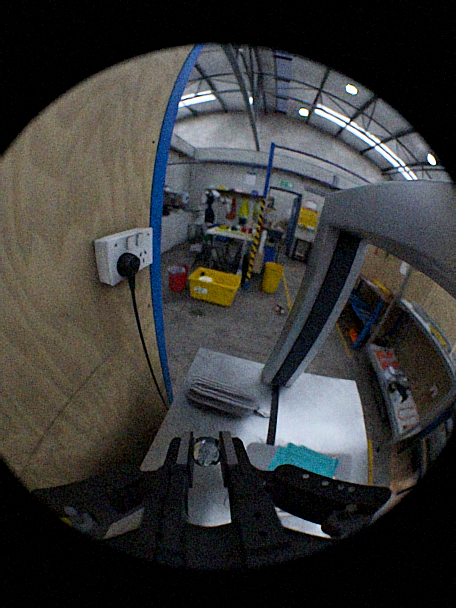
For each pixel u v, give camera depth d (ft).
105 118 0.274
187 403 1.148
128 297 1.094
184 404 1.136
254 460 0.797
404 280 2.950
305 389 1.338
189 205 15.899
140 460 1.611
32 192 0.217
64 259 0.516
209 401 1.111
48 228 0.375
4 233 0.168
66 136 0.185
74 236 0.530
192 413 1.083
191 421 1.027
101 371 0.913
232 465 0.185
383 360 3.723
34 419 0.316
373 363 3.849
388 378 3.010
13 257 0.247
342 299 0.834
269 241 22.423
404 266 4.226
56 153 0.207
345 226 0.481
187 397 1.192
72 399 0.633
